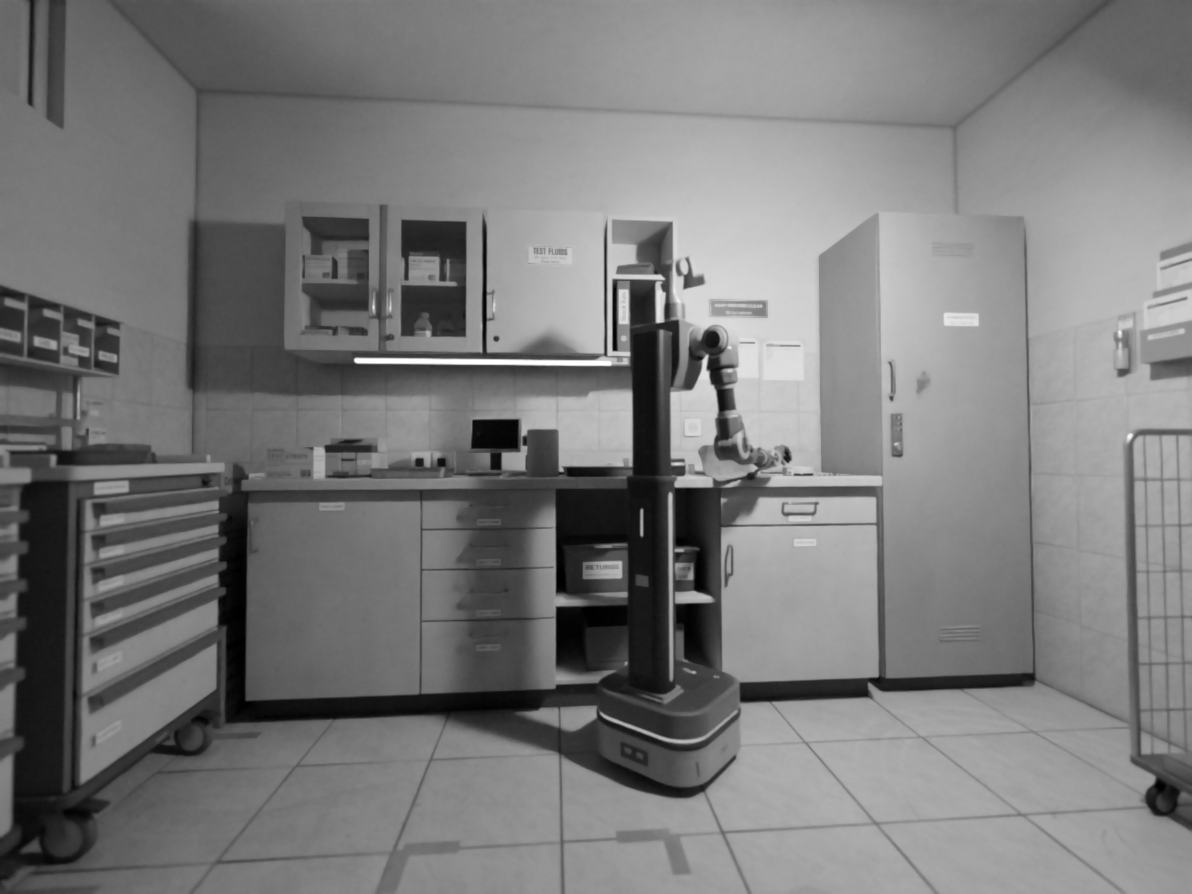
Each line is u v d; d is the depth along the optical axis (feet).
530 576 6.893
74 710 5.220
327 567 6.698
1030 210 8.047
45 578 4.329
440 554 6.810
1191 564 6.014
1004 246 7.720
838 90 8.590
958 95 8.717
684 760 5.231
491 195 8.888
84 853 4.448
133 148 7.252
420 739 6.344
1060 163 7.570
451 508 6.834
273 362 8.550
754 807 5.109
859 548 7.248
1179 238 6.130
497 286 7.728
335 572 6.704
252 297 8.550
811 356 9.257
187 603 5.519
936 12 7.074
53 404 6.087
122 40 7.068
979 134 9.011
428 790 5.380
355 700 6.939
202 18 7.140
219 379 8.479
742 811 5.052
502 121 8.930
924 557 7.517
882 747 6.145
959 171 9.456
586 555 7.449
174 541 5.493
